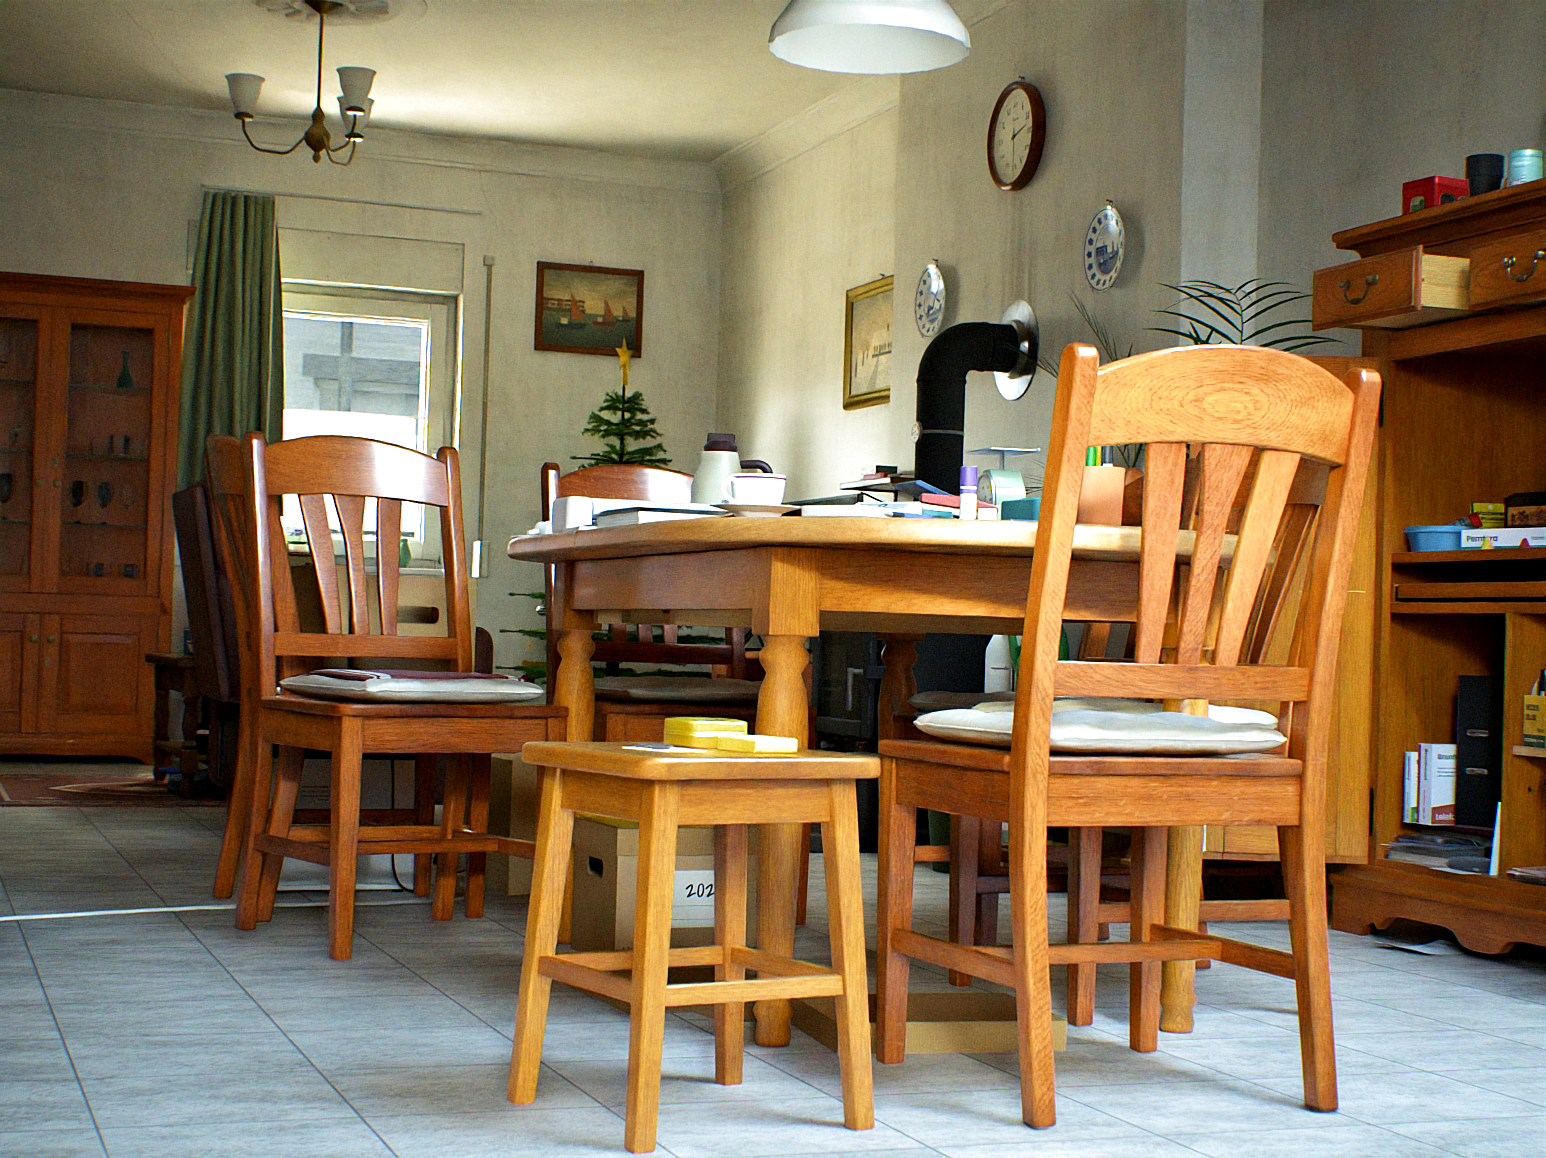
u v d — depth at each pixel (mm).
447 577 4714
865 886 5643
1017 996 2902
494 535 10439
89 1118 2756
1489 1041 3628
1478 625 5136
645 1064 2667
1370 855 4967
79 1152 2579
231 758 6813
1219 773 3018
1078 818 2945
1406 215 4850
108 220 9871
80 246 9830
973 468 3473
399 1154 2618
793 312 9907
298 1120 2781
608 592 4178
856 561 3427
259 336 9996
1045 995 2883
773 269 10157
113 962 4013
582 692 4428
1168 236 6490
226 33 8611
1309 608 3070
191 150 9994
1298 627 3814
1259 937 4869
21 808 7164
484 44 8656
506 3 8081
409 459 4721
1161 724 3044
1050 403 7122
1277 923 5133
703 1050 3336
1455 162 5683
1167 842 3622
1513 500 4815
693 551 3741
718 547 3542
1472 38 5638
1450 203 4714
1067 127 7085
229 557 4971
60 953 4101
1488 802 4849
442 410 10464
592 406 10605
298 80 9320
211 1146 2629
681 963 3031
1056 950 3141
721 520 3339
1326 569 3039
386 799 5189
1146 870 3413
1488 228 4666
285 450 4565
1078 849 3638
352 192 10234
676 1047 3353
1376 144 5993
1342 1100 3108
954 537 3188
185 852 5959
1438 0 5771
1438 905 4704
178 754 7775
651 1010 2675
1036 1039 2868
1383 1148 2812
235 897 5017
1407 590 4923
